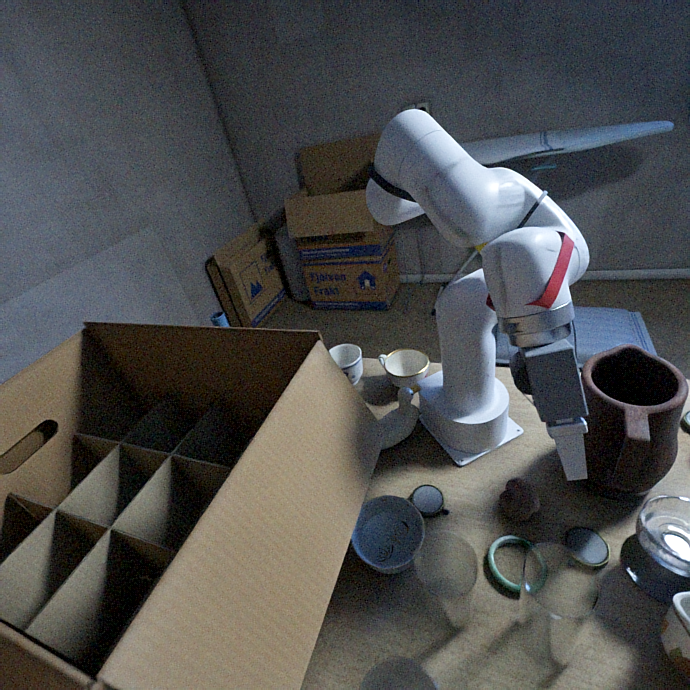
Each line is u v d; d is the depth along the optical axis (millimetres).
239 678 288
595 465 502
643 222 2081
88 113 1771
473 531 536
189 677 263
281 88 2319
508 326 417
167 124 2171
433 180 449
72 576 429
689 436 585
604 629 423
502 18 1804
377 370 860
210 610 286
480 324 518
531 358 394
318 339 476
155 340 600
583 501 539
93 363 664
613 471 480
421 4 1874
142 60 2011
